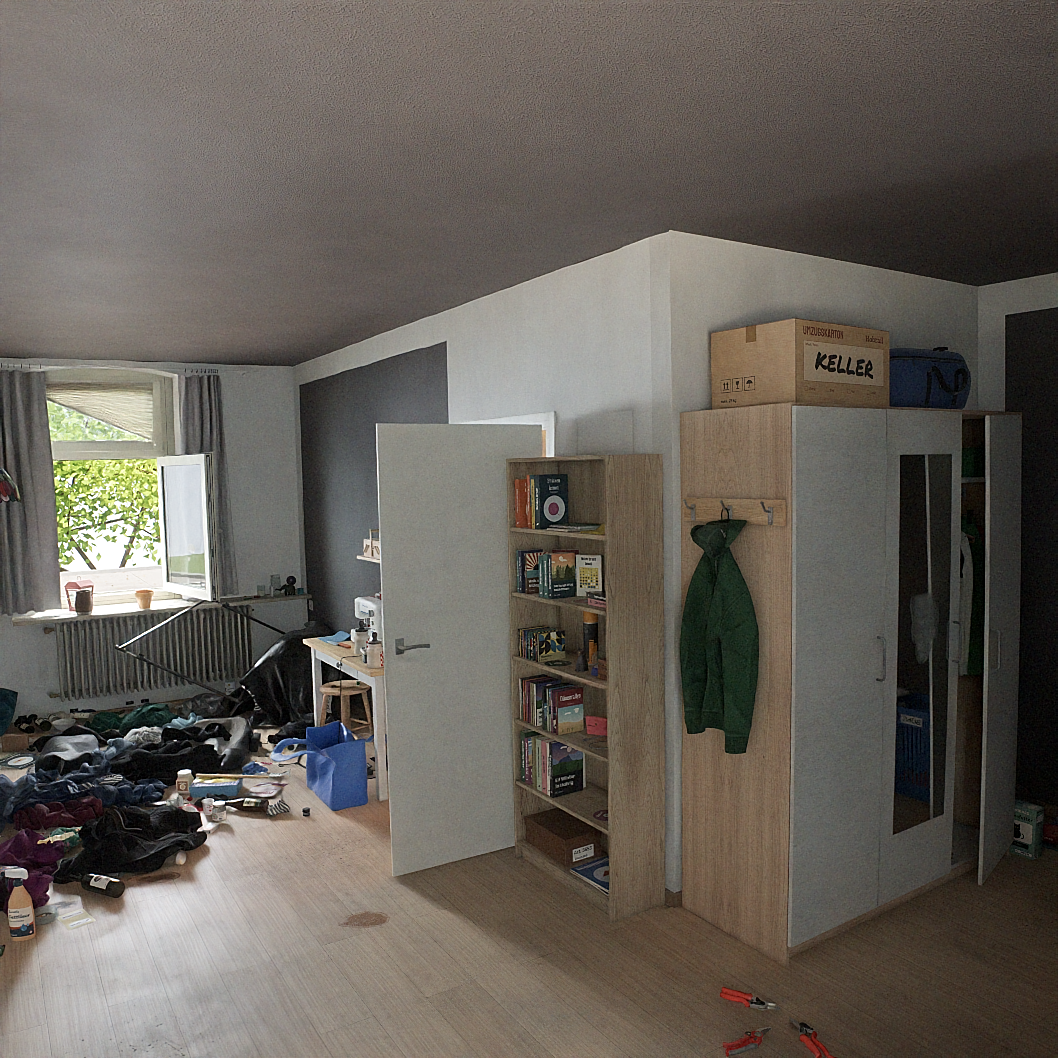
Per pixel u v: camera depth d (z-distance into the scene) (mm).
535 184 2806
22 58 1815
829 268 3887
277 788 4991
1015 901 3491
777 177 2764
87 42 1764
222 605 6927
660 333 3464
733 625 3107
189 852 4172
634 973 3098
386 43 1833
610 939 3335
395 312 5044
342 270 3950
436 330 5116
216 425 6981
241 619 7259
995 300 4445
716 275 3526
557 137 2402
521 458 3832
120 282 4030
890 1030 2712
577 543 3977
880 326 4098
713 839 3393
